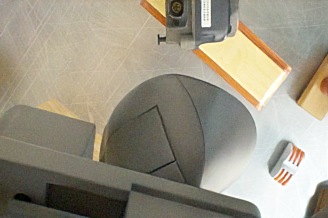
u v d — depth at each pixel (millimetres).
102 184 62
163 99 172
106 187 62
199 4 252
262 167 360
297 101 344
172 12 255
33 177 62
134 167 169
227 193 366
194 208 66
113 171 65
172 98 171
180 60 341
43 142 67
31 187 64
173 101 170
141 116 175
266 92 324
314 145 355
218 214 66
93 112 352
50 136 69
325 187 364
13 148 63
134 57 341
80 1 331
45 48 340
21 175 62
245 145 181
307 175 361
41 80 346
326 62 325
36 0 332
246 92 325
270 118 351
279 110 349
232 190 366
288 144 354
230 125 172
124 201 64
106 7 332
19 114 71
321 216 87
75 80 346
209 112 169
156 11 312
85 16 334
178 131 165
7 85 348
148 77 344
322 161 358
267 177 362
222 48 317
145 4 312
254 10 331
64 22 335
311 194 365
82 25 336
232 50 318
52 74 345
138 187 65
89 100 349
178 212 64
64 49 340
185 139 164
